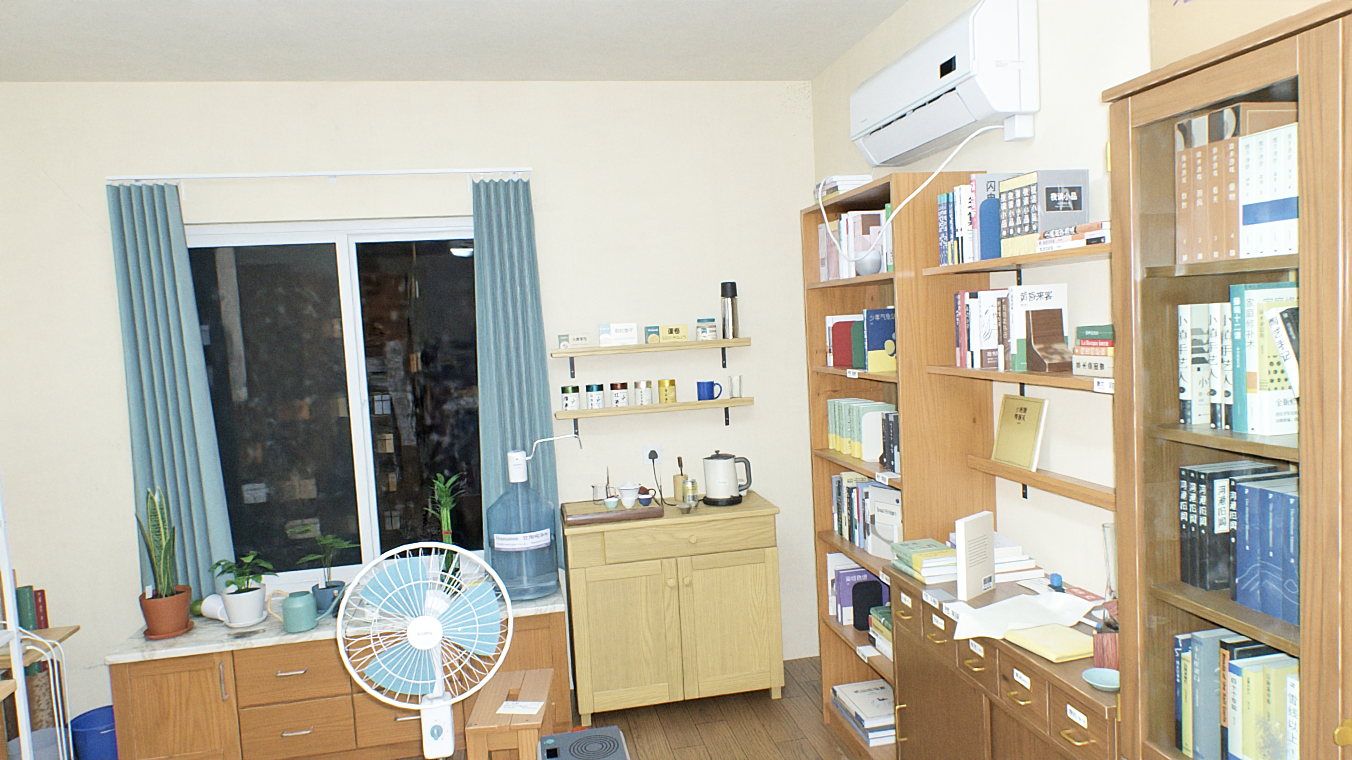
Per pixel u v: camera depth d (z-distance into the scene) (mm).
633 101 3750
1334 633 1147
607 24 3016
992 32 2233
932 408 2558
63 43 2910
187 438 3398
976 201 2276
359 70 3383
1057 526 2330
